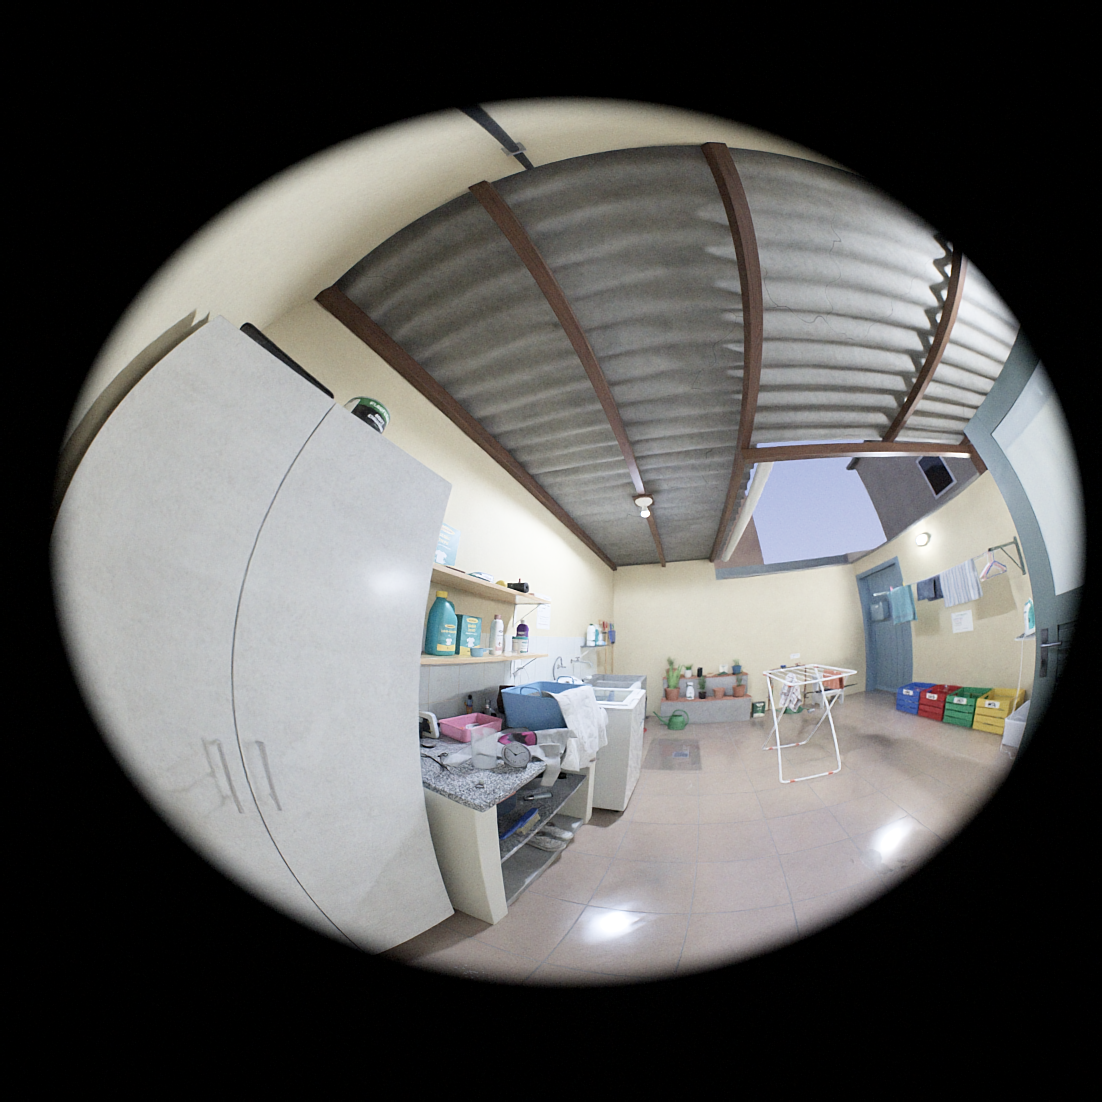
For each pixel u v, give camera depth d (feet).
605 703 4.827
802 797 2.413
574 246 1.730
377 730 1.311
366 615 1.540
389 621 1.703
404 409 3.548
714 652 11.510
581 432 5.516
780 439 4.749
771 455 4.651
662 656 12.358
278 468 1.040
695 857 1.672
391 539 1.835
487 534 5.377
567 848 2.313
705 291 2.184
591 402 4.525
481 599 4.929
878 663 7.207
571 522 9.303
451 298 2.396
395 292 2.096
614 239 1.585
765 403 3.919
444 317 2.787
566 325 2.769
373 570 1.658
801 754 4.309
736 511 8.351
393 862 0.643
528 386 4.272
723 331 2.720
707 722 9.074
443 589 4.103
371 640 1.528
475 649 3.591
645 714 10.745
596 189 0.875
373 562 1.667
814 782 2.761
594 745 3.421
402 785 1.238
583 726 3.474
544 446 5.954
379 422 1.983
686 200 0.822
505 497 6.139
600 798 3.755
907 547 5.840
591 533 10.734
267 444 0.951
